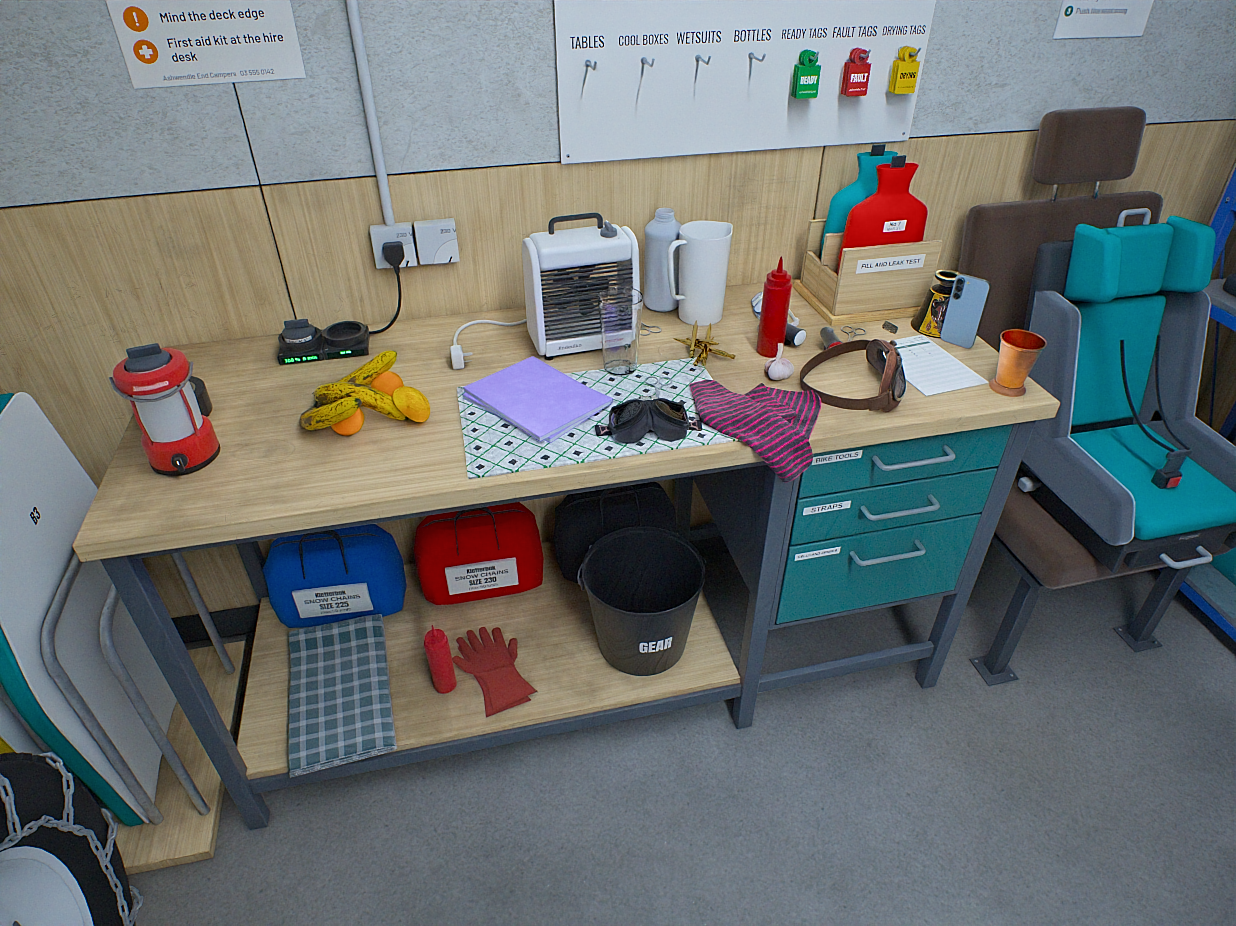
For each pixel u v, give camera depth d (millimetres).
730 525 1908
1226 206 1928
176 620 2116
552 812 1782
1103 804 1784
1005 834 1732
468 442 1386
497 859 1696
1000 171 1899
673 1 1506
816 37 1606
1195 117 1933
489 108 1556
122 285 1589
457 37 1469
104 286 1582
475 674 1853
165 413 1257
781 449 1382
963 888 1639
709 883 1654
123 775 1607
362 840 1729
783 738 1932
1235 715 1969
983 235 1861
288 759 1690
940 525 1665
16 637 1335
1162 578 2042
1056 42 1739
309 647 1896
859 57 1628
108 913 1138
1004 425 1531
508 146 1606
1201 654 2126
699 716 1984
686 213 1780
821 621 2233
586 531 1990
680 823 1760
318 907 1614
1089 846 1707
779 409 1461
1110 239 1643
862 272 1690
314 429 1381
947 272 1679
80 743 1488
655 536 1912
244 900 1624
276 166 1527
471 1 1440
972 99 1774
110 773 1583
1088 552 1780
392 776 1853
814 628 2212
